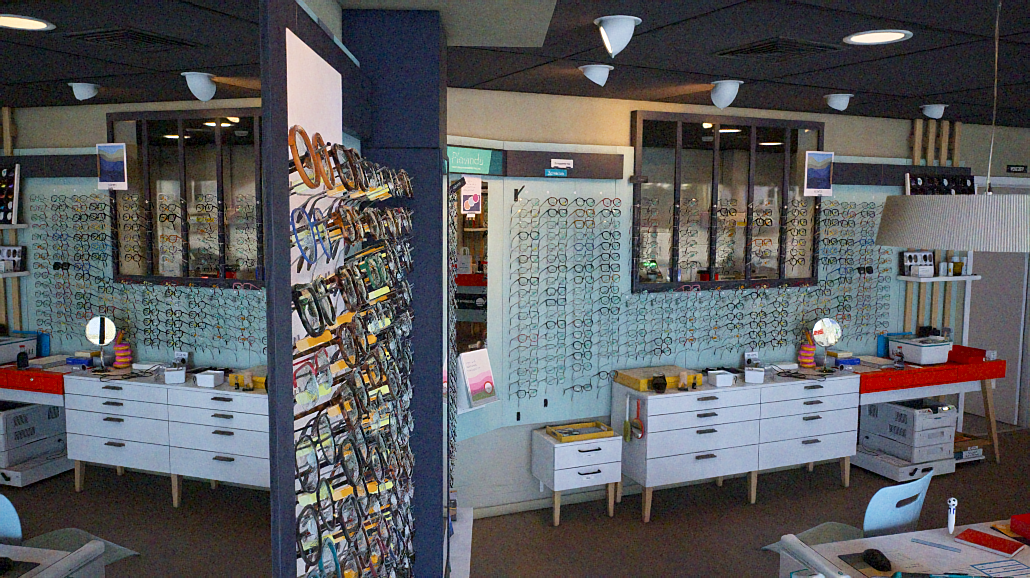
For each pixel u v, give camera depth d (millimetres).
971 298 7093
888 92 4449
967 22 2771
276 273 475
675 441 4614
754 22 2797
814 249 5420
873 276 5692
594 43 3180
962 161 5945
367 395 952
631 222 4854
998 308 6860
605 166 4713
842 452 5149
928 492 5155
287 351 501
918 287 5882
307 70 1225
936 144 5869
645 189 8632
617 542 4348
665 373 4799
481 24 2187
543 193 4602
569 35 3035
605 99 4757
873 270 5687
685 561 4121
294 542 521
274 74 468
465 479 4619
